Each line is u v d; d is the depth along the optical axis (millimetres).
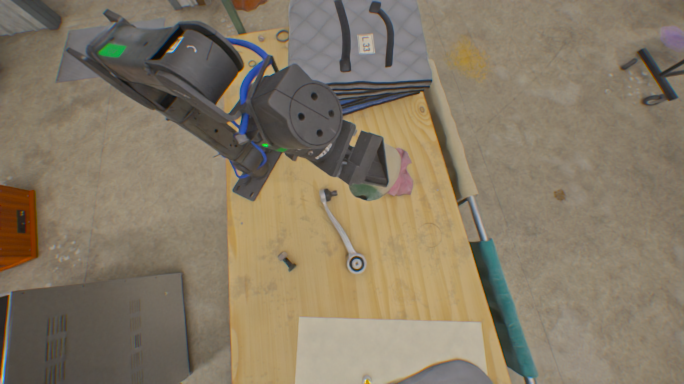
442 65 1889
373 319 619
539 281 1432
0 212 1471
